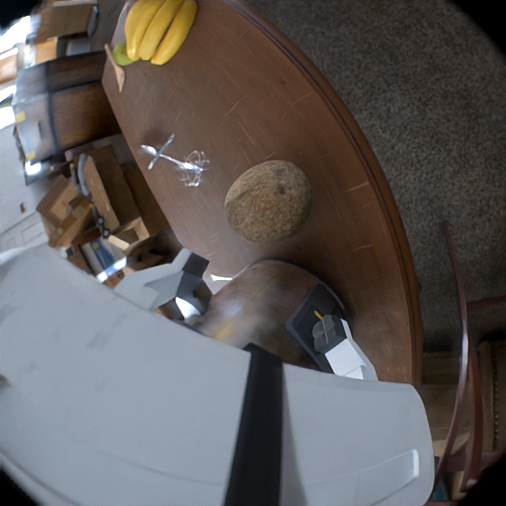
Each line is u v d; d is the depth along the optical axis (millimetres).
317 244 282
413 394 62
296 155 232
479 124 176
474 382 117
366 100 366
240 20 145
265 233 211
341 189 218
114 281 2110
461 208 321
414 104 287
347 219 232
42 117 549
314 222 267
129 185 1109
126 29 155
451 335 458
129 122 445
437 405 242
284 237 221
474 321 372
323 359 205
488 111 134
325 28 284
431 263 456
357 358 85
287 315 228
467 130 213
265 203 185
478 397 89
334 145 194
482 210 270
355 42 269
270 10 307
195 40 197
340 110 171
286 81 180
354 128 174
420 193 401
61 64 481
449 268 412
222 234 420
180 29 170
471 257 339
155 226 1241
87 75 616
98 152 1492
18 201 1571
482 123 168
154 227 1236
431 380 380
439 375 369
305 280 272
